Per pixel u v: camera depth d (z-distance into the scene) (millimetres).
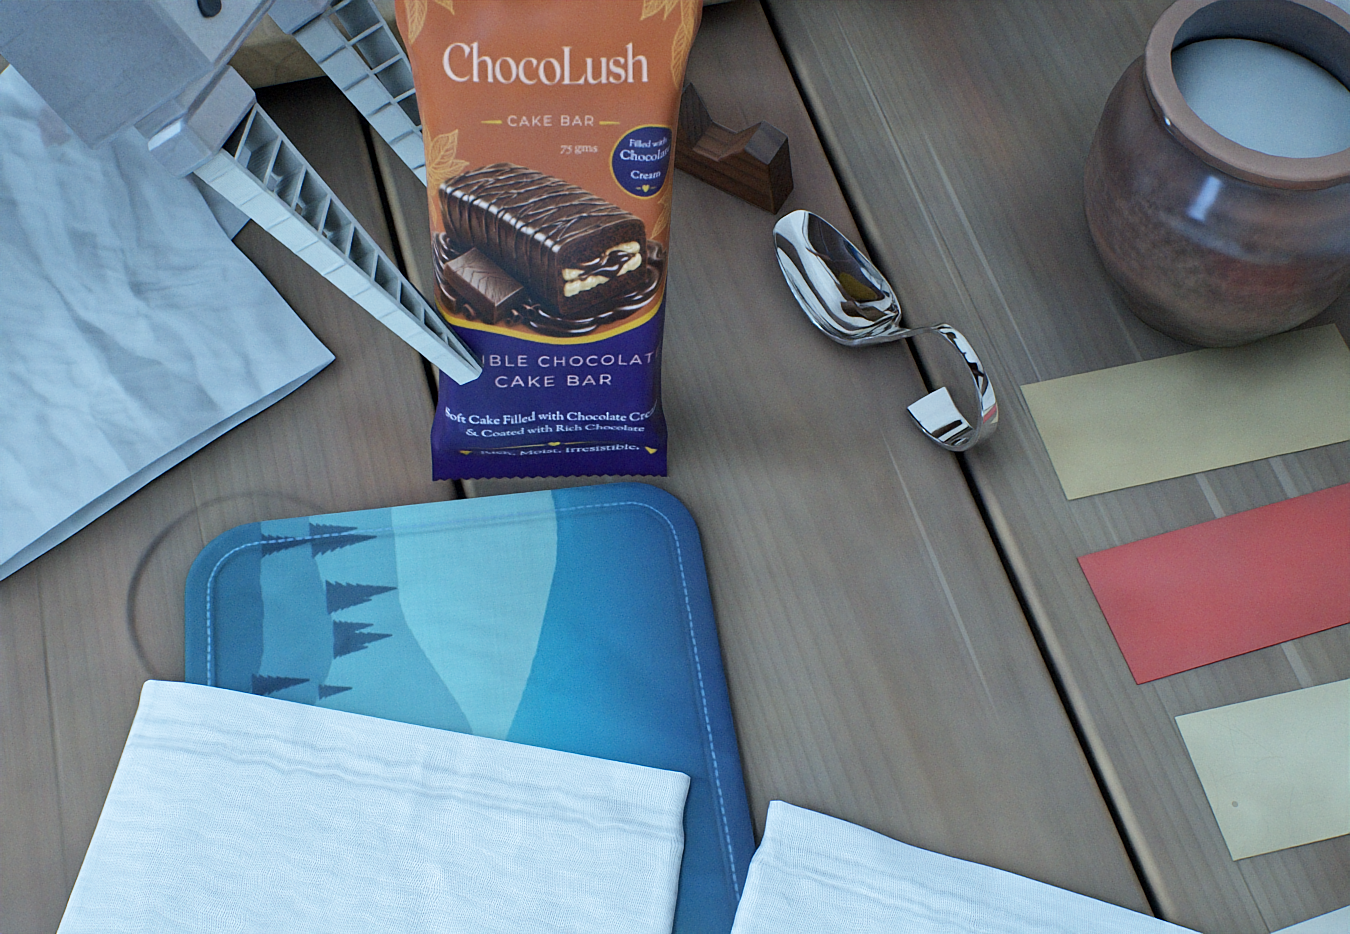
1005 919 527
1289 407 635
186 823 527
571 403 563
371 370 626
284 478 601
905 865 533
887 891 528
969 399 631
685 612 576
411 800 534
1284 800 555
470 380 540
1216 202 587
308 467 604
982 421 593
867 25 727
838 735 561
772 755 556
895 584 590
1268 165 573
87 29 466
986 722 566
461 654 565
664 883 524
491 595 576
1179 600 591
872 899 527
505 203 497
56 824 534
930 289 656
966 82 712
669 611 576
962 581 592
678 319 644
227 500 596
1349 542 606
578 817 534
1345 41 610
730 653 574
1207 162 580
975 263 664
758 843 541
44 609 572
